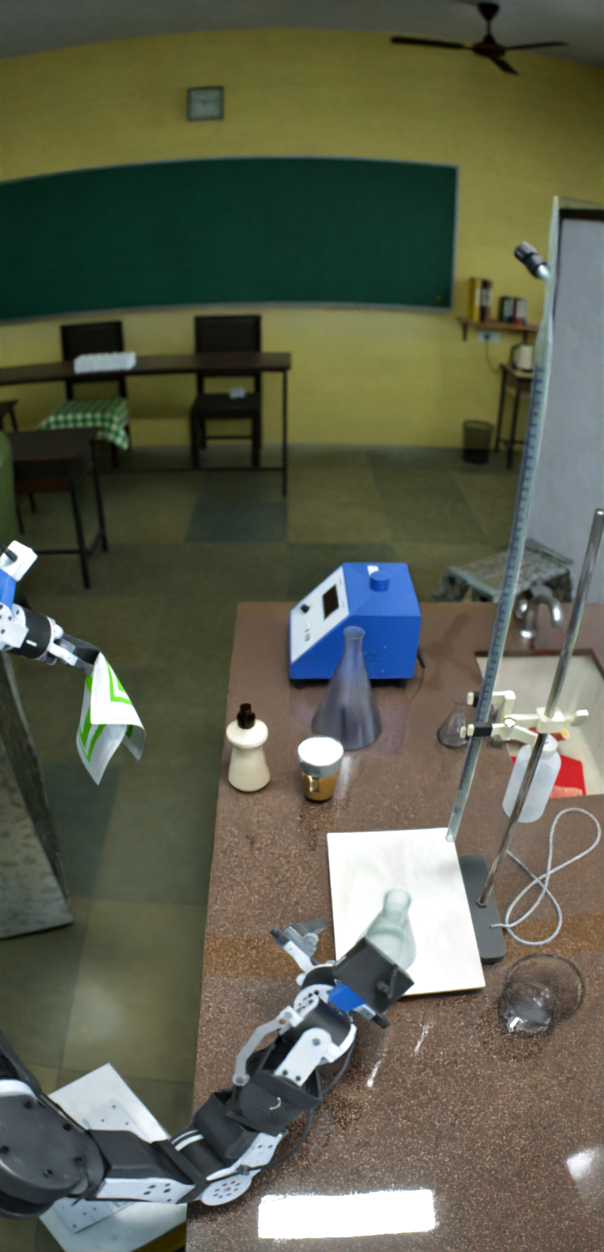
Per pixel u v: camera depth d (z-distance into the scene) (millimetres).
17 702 2216
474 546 3945
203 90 3837
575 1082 688
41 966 1701
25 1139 401
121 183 4235
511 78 3738
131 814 2236
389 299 4795
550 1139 620
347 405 5293
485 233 4489
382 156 4173
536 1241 494
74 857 2062
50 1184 369
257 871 1025
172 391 5206
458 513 4340
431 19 3169
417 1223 539
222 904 970
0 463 2645
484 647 1543
